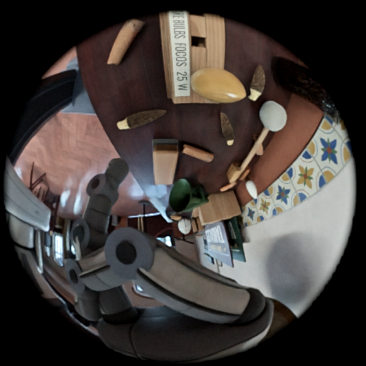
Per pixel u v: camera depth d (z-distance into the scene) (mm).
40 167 556
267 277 203
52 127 350
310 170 97
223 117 148
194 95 88
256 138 188
